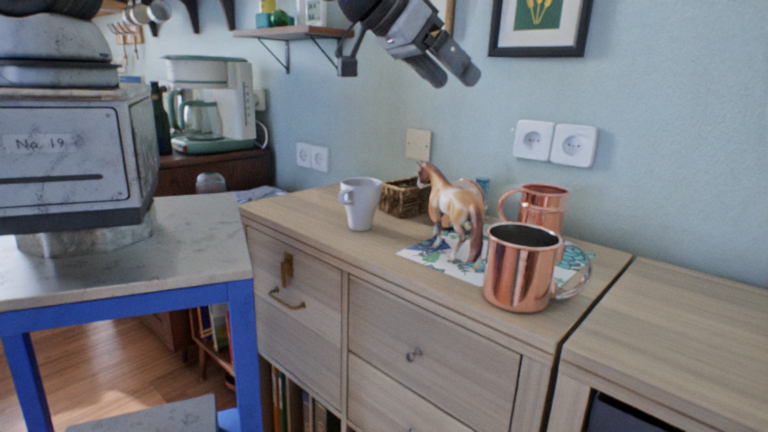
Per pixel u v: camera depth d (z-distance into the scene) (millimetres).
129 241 660
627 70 768
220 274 585
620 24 760
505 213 991
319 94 1348
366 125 1236
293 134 1484
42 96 518
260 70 1539
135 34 2186
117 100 549
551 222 765
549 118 879
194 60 1318
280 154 1562
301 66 1379
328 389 903
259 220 949
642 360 494
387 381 764
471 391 635
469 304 604
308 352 927
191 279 573
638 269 734
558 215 765
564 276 696
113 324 1835
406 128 1139
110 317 551
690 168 734
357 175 1306
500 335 576
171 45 1981
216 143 1420
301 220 920
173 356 1645
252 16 1504
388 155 1202
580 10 786
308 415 1071
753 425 405
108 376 1528
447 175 1080
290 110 1467
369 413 821
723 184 708
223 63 1387
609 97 796
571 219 891
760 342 537
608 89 794
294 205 1021
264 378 1158
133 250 645
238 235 717
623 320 576
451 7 961
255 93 1570
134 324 1840
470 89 987
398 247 794
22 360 880
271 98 1528
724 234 721
